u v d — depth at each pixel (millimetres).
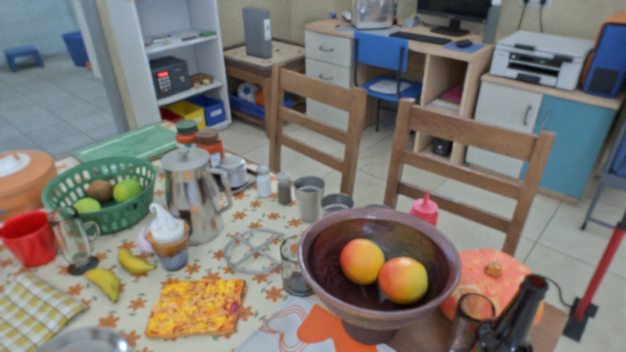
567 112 2105
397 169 1345
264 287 824
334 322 749
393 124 3229
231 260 889
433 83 2505
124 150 1274
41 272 862
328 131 1485
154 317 746
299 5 3587
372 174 2611
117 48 2654
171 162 856
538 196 2397
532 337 724
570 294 1776
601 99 2005
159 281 839
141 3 2650
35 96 3786
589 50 2087
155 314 751
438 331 735
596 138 2067
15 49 4406
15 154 1040
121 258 859
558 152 2212
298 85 1526
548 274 1876
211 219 916
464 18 2507
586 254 1985
